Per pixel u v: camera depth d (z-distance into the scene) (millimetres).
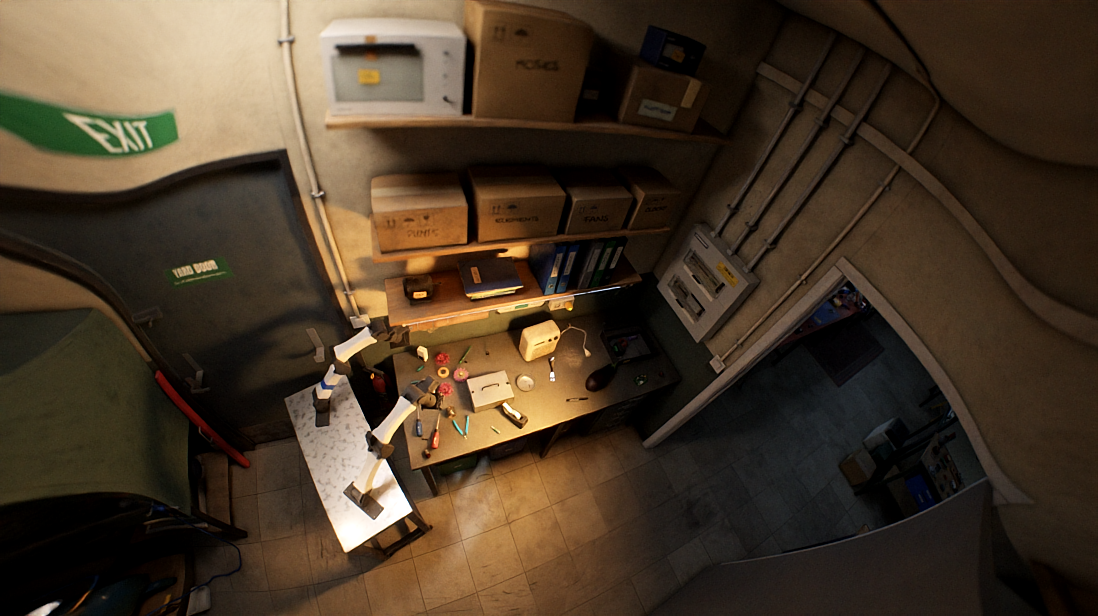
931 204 894
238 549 1542
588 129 999
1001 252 664
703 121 1358
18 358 647
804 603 1075
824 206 1258
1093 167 514
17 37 449
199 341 1258
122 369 876
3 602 1003
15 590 1015
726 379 1886
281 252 1179
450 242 1165
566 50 794
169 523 1318
